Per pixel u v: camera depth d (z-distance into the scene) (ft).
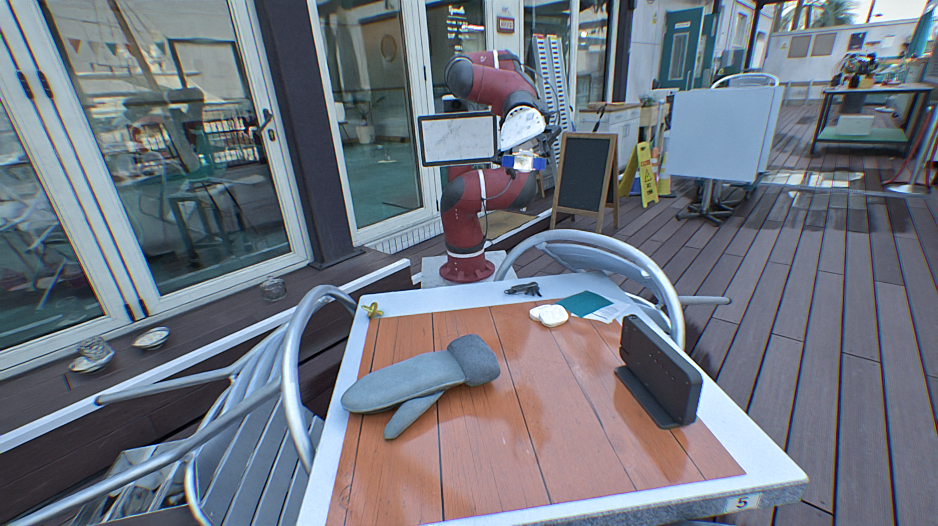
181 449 2.505
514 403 2.332
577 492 1.809
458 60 3.310
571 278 3.767
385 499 1.831
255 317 6.423
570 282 3.695
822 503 4.123
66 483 4.773
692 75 20.021
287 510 3.046
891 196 13.173
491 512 1.747
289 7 6.641
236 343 5.911
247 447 3.064
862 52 39.775
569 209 11.294
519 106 2.940
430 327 3.120
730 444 2.005
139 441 5.254
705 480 1.832
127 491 4.690
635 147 13.299
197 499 2.537
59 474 4.705
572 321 3.084
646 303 3.992
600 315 3.132
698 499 1.766
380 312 3.325
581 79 17.825
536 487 1.843
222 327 6.198
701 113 10.992
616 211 11.525
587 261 3.792
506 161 2.493
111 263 5.892
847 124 19.976
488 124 4.258
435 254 9.626
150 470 2.505
